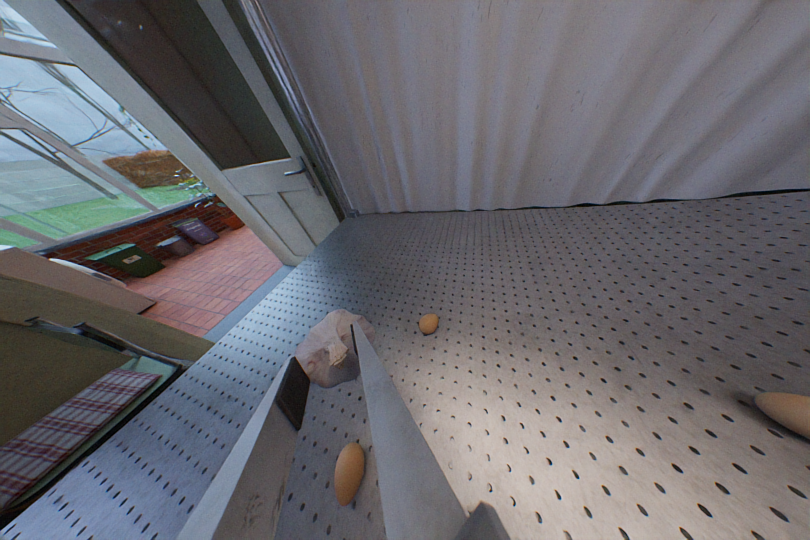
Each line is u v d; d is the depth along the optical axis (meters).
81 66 1.186
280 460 0.078
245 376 0.427
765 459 0.245
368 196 0.905
